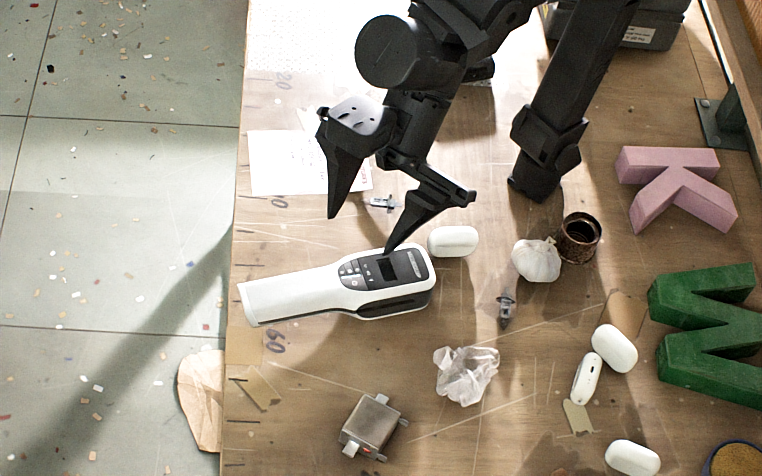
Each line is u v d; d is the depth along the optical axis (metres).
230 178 2.286
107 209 2.191
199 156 2.310
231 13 2.597
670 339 1.172
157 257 2.138
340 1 1.490
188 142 2.330
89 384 1.946
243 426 1.081
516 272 1.248
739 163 1.412
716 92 1.493
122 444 1.884
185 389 1.955
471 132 1.372
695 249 1.308
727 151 1.423
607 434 1.134
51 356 1.968
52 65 2.411
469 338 1.184
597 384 1.170
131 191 2.228
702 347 1.171
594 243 1.240
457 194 0.918
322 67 1.405
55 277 2.072
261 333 1.150
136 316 2.049
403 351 1.162
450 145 1.353
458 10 0.872
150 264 2.125
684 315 1.209
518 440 1.115
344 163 0.970
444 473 1.081
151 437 1.902
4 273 2.061
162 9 2.574
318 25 1.453
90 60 2.439
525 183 1.301
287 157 1.302
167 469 1.868
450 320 1.195
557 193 1.330
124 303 2.062
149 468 1.865
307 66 1.402
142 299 2.072
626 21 1.092
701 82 1.501
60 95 2.362
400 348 1.164
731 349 1.187
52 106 2.339
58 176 2.224
